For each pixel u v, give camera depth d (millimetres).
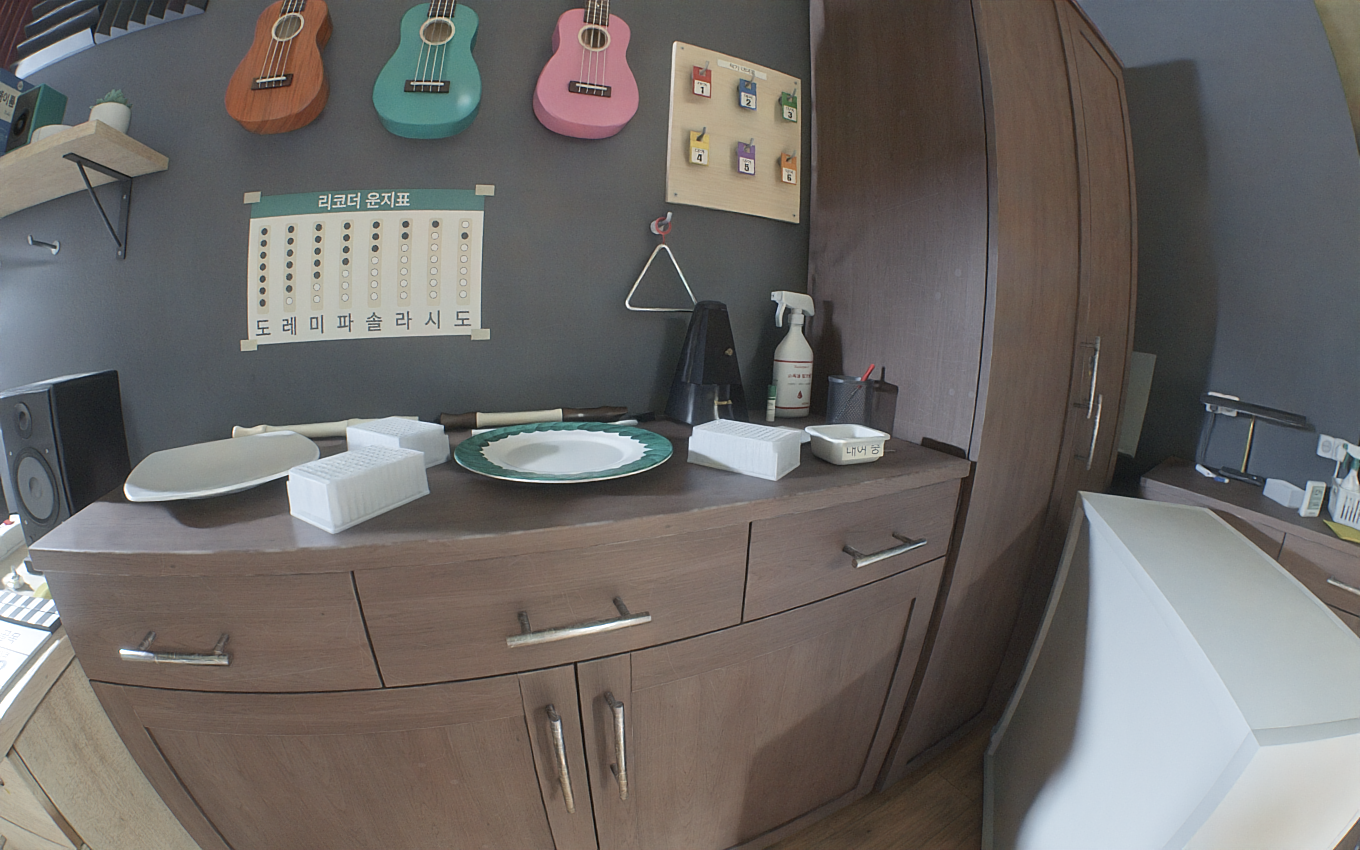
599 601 462
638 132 824
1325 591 433
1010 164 605
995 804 775
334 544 335
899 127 745
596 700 484
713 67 838
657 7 774
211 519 331
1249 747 169
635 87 718
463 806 444
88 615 214
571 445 658
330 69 558
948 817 801
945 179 680
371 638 367
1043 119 653
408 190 677
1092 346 782
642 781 552
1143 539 572
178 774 269
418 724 398
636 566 472
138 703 244
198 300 543
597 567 454
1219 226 916
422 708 398
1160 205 1104
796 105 906
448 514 422
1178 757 277
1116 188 850
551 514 443
